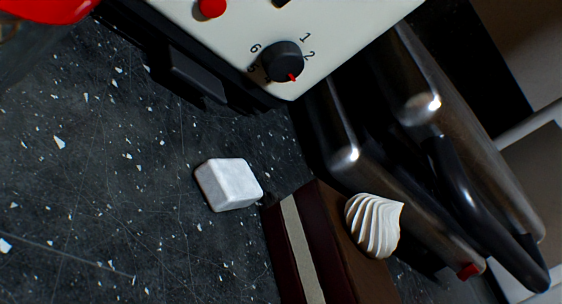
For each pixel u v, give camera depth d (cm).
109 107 23.7
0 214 15.8
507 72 92.3
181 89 30.6
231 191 25.2
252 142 34.4
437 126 36.5
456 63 88.0
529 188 74.1
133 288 18.5
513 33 87.6
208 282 22.2
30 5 9.0
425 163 41.0
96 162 20.8
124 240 19.6
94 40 25.9
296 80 32.0
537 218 49.6
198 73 28.9
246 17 27.5
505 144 79.4
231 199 25.1
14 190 16.8
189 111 29.8
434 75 38.0
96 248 18.2
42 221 17.0
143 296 18.7
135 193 21.7
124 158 22.4
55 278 16.1
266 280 26.0
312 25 29.1
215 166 25.5
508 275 70.6
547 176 73.2
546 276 44.3
